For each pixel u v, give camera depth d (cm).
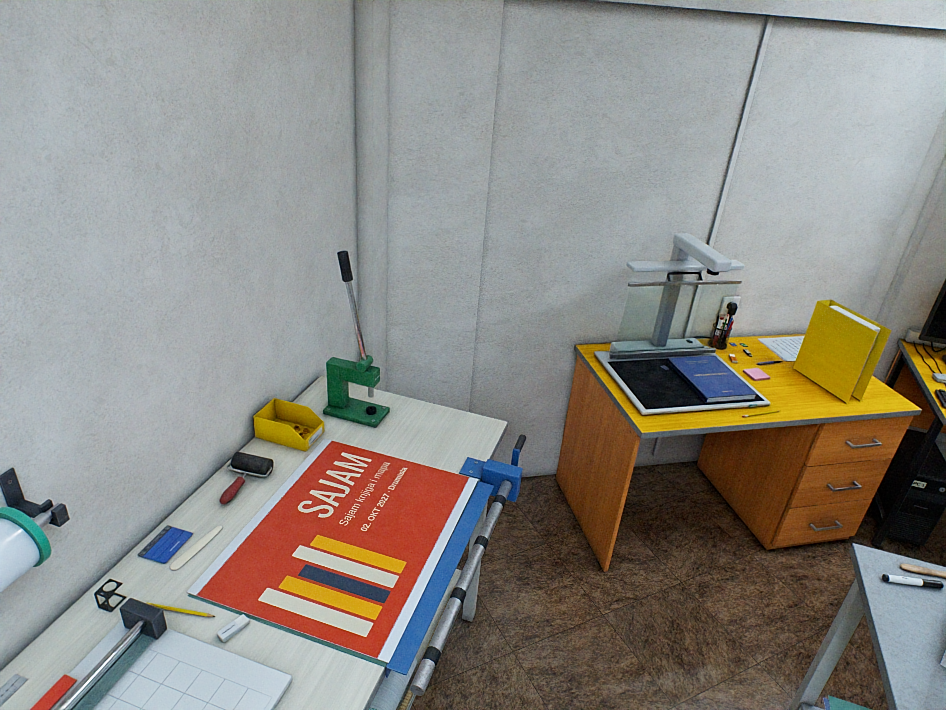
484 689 218.1
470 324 260.4
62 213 113.2
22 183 105.1
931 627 146.8
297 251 189.5
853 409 251.0
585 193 250.0
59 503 114.9
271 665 125.0
